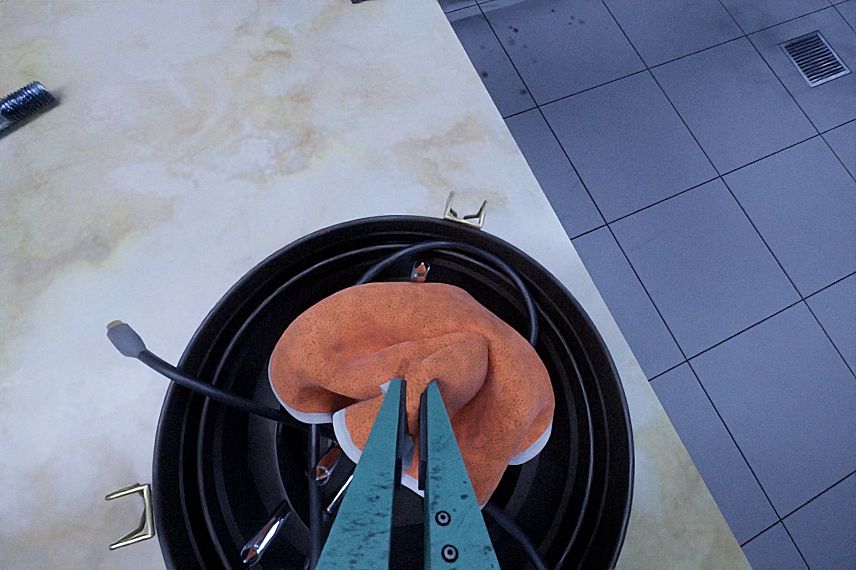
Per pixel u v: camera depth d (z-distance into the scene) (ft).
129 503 0.725
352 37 1.038
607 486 0.624
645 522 0.797
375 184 0.935
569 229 3.847
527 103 4.184
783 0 4.938
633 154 4.139
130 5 1.001
